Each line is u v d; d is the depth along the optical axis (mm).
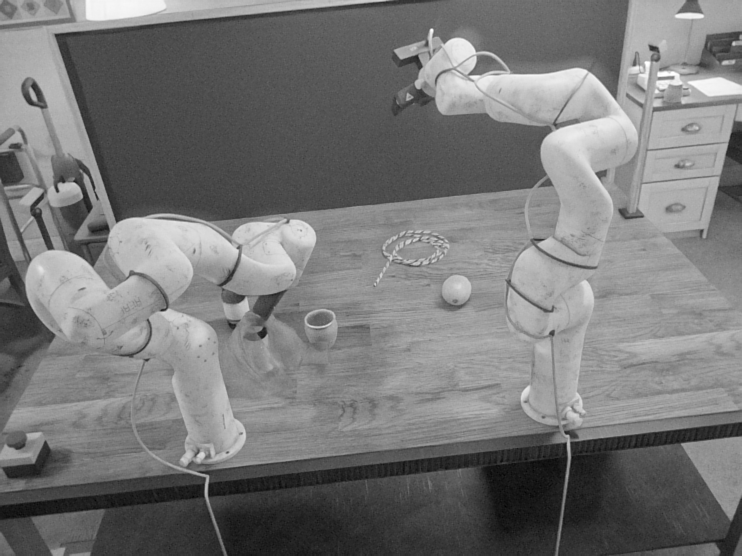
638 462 1874
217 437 1280
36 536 1412
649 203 3188
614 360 1462
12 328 3134
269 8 1849
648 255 1823
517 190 2242
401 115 2068
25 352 2959
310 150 2108
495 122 2105
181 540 1770
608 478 1835
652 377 1406
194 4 3067
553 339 1230
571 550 1654
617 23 1962
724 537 1650
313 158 2124
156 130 2032
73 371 1580
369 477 1288
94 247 2581
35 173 3268
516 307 1147
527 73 2025
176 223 1010
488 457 1287
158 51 1904
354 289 1793
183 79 1954
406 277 1824
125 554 1746
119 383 1528
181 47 1903
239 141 2073
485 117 2093
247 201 2189
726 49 3262
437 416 1357
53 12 3025
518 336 1175
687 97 2970
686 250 3258
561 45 1985
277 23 1888
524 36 1962
